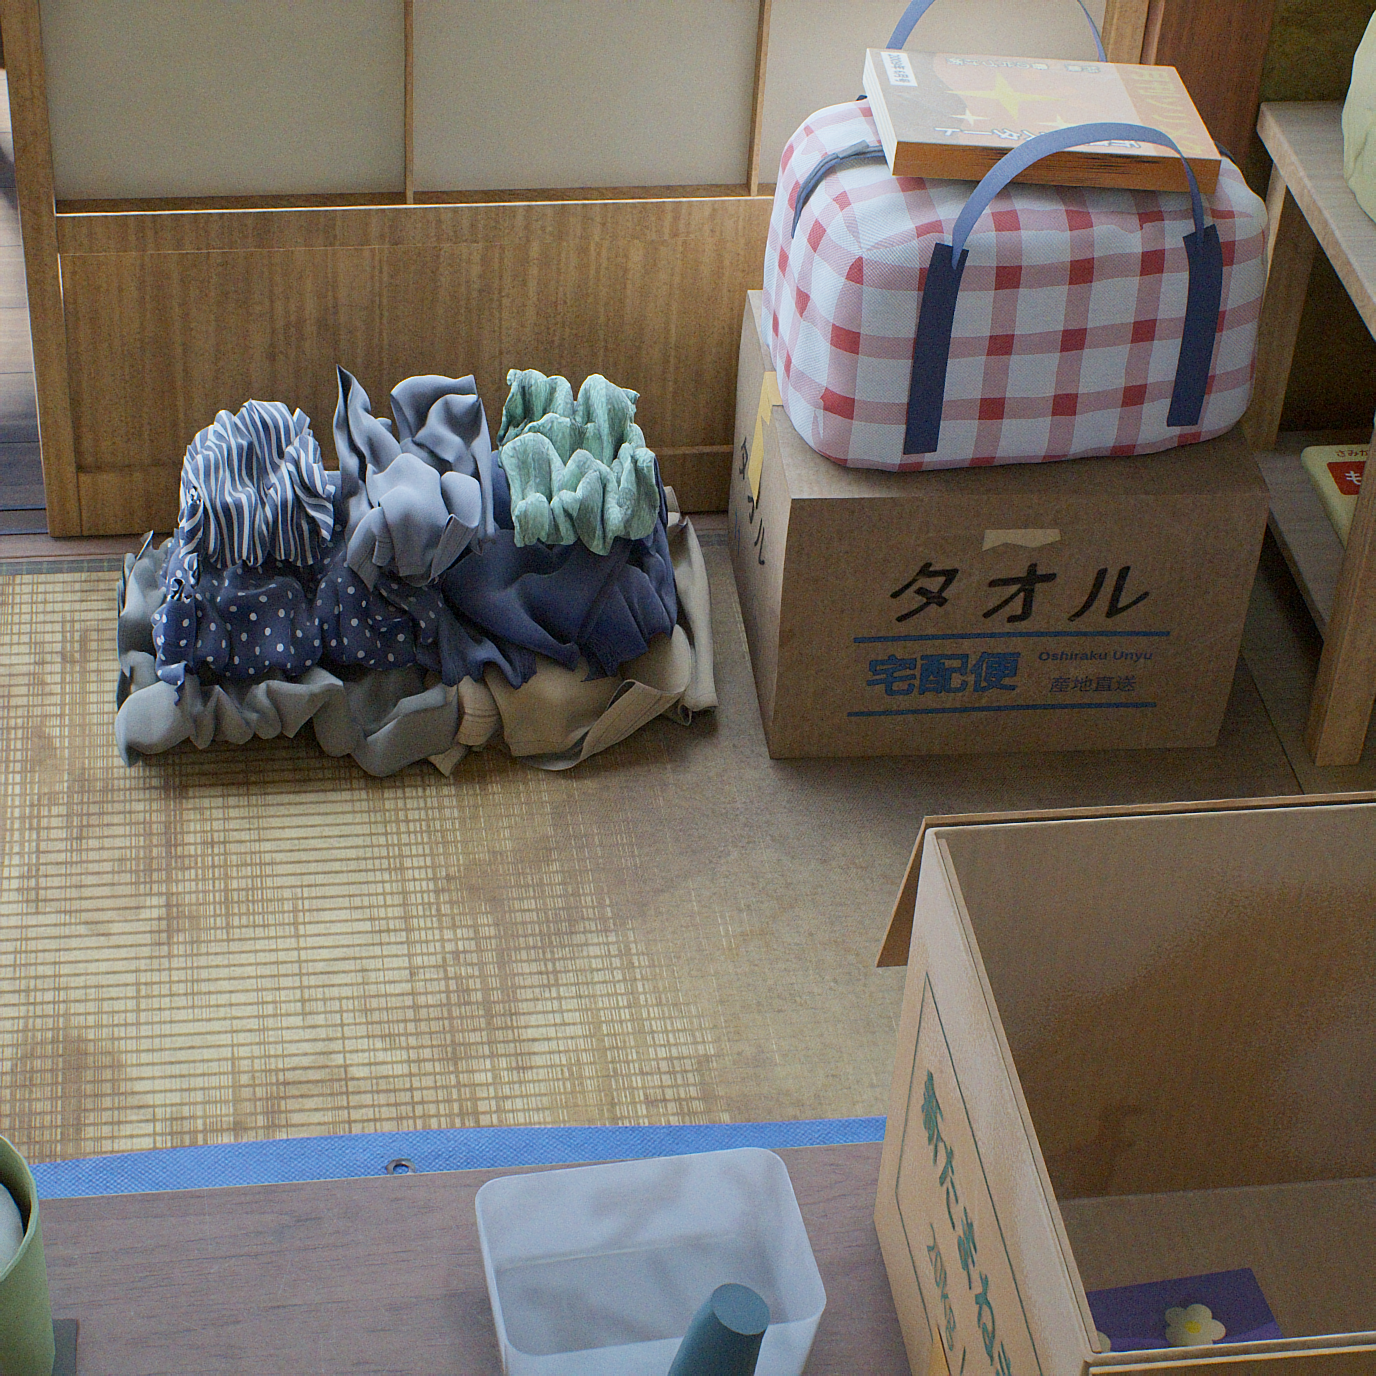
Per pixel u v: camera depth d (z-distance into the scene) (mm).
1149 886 1435
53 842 2561
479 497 2591
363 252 2737
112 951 2467
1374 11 2699
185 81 2628
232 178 2693
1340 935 1474
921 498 2531
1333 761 2722
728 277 2807
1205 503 2561
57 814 2588
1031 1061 1498
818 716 2659
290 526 2575
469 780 2649
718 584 2881
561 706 2642
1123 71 2564
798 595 2576
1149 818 1409
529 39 2649
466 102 2678
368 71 2646
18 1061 2369
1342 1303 1526
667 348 2846
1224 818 1414
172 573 2610
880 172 2472
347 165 2700
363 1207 1545
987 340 2459
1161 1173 1565
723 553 2919
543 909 2531
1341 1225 1566
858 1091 2393
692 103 2709
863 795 2662
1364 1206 1576
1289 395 2948
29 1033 2393
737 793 2655
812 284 2478
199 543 2550
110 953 2465
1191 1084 1525
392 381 2826
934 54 2555
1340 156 2651
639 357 2848
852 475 2546
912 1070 1443
